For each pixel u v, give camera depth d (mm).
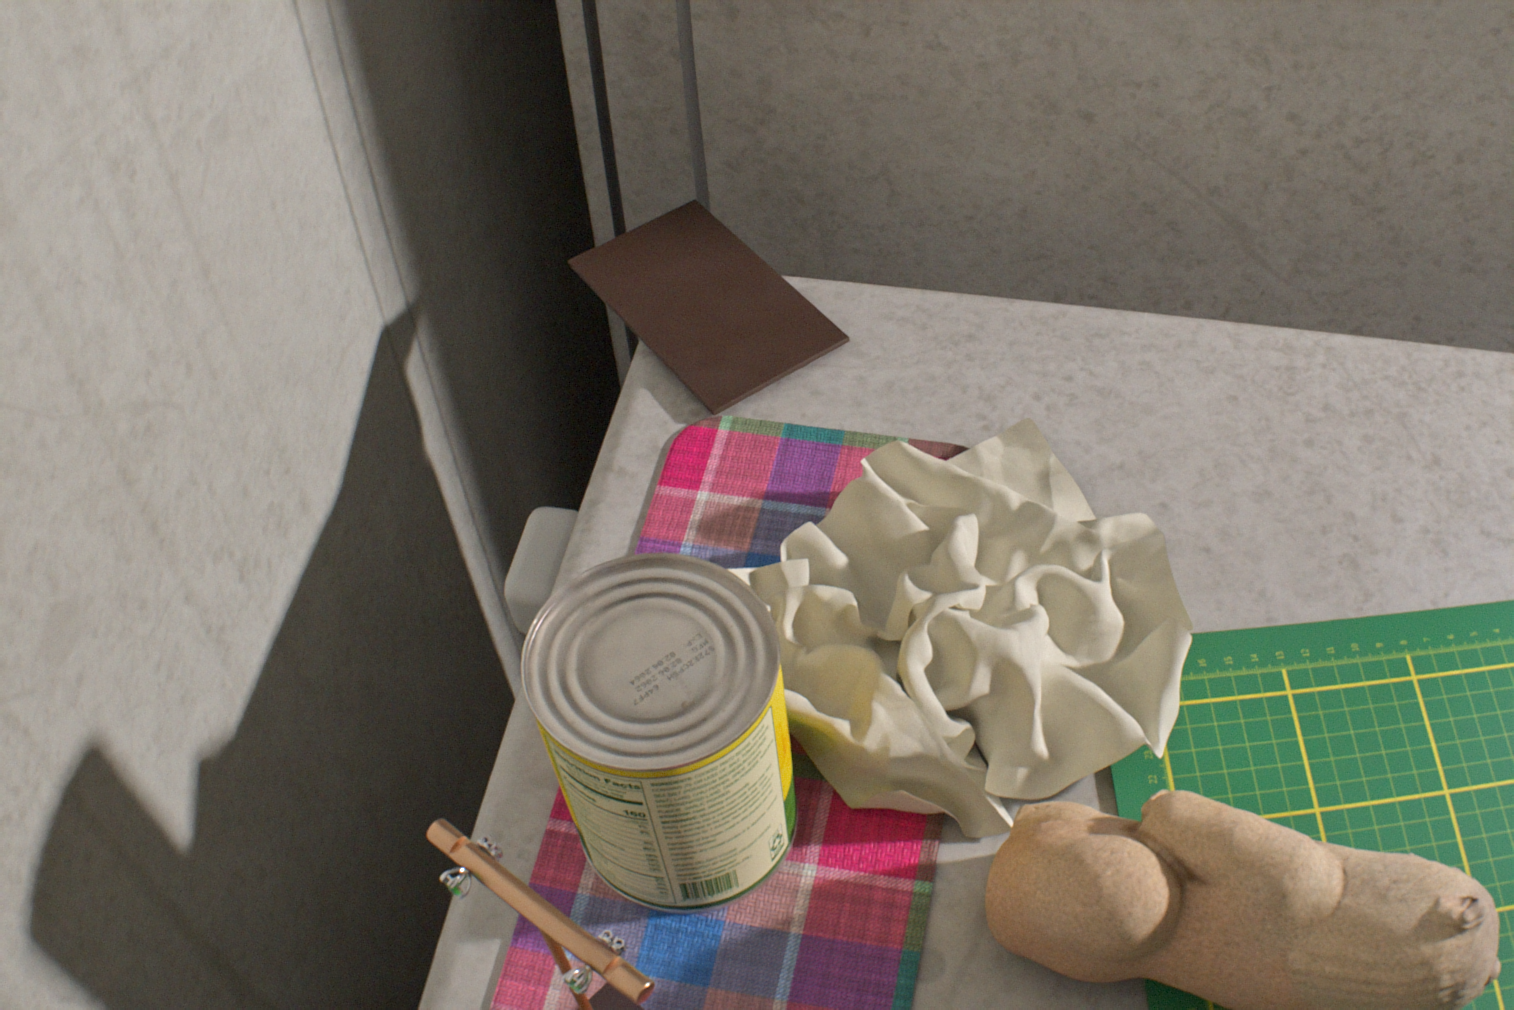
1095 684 542
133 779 533
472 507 895
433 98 774
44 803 471
